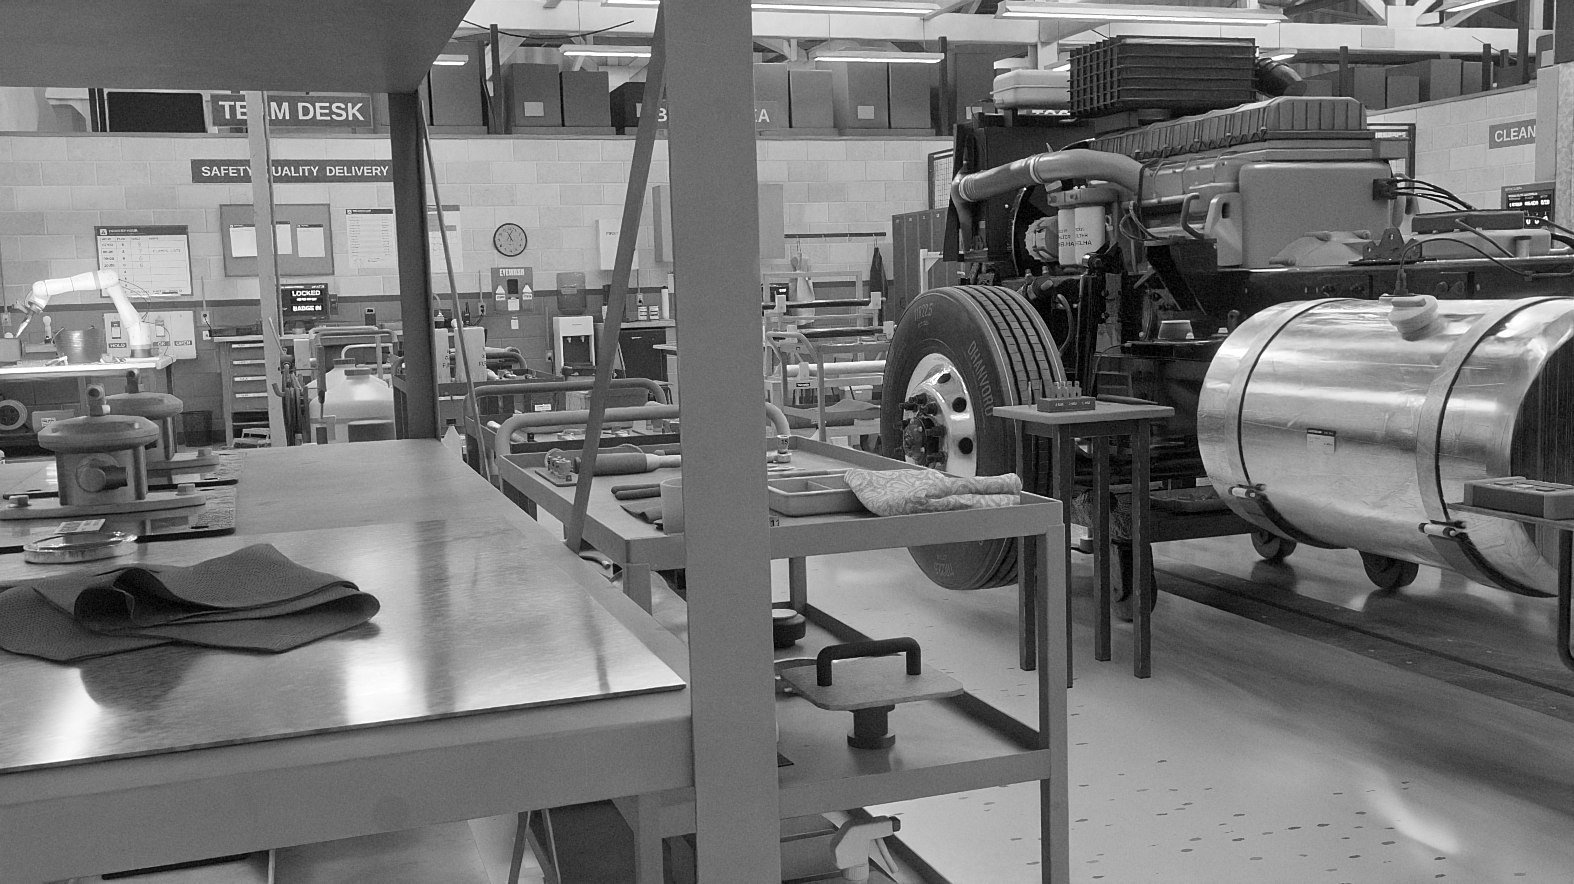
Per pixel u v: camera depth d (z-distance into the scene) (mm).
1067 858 2021
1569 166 6354
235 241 12710
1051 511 1963
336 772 545
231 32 1339
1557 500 2500
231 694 634
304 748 562
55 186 12250
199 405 12763
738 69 566
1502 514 2568
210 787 531
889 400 5402
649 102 714
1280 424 3415
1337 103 4858
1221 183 4797
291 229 12850
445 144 13230
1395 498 3106
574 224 13674
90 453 1180
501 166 13408
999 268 6093
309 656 697
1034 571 4904
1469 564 3009
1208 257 4682
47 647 720
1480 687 4134
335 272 13025
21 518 1176
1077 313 5524
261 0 1202
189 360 12677
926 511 1940
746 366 578
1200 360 4824
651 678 636
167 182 12518
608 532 1871
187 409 12734
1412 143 13397
